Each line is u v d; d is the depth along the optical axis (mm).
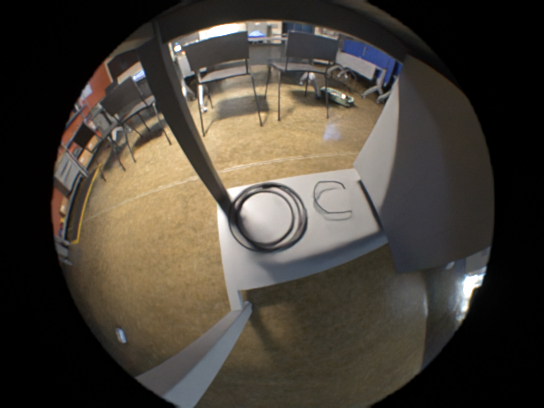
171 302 530
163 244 672
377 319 485
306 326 513
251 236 518
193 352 117
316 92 1322
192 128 285
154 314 474
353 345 431
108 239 635
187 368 71
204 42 396
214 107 1319
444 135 131
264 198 586
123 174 933
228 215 540
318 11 74
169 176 886
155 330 422
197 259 651
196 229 721
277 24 1603
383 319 477
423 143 206
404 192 317
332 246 501
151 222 727
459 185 121
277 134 1055
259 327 514
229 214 543
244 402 231
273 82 1687
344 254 486
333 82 1902
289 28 2190
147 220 732
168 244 674
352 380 288
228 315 349
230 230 515
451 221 153
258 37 714
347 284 598
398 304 502
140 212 756
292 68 848
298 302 571
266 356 435
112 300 421
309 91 1537
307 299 576
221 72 847
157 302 514
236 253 490
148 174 907
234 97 1423
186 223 734
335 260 478
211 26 88
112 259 572
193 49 417
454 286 402
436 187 197
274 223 541
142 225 714
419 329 356
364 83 2323
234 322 285
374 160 423
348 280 607
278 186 598
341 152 986
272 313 548
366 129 1178
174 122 239
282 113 1210
